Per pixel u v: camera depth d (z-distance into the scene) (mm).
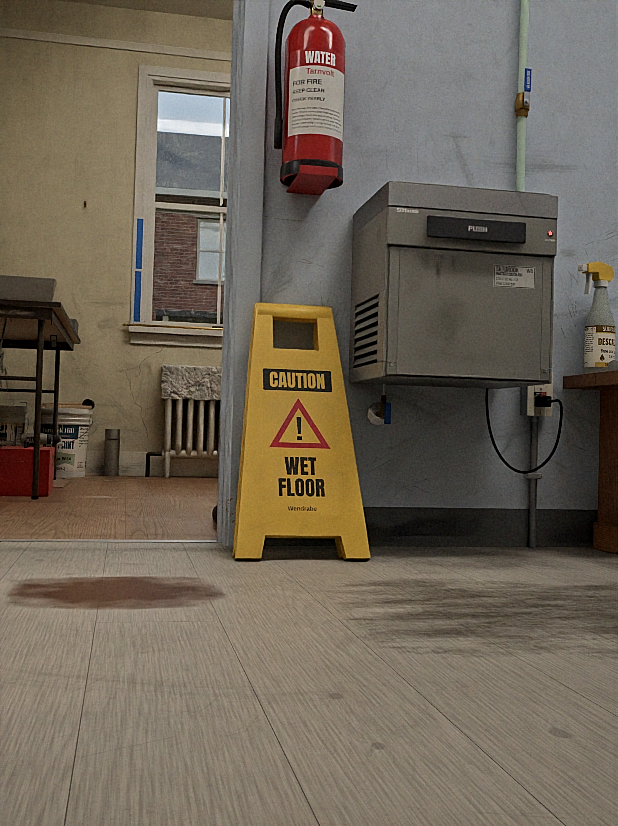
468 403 2363
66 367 5273
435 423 2345
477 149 2380
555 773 774
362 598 1571
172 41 5424
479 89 2384
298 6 2294
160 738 833
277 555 2084
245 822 660
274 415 2096
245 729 865
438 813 685
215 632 1275
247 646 1197
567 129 2430
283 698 969
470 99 2378
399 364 1999
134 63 5378
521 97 2362
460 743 843
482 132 2383
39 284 3390
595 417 2432
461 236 2002
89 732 844
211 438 5252
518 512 2380
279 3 2284
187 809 679
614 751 833
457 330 2026
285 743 829
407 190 2001
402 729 878
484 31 2389
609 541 2312
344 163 2310
